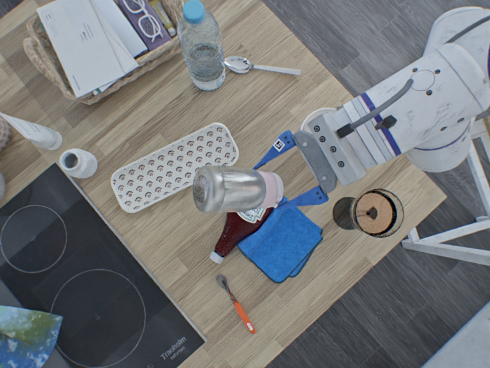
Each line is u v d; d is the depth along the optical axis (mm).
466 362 1364
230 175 484
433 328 1618
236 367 749
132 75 780
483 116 1722
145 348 750
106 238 776
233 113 808
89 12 739
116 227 782
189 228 781
